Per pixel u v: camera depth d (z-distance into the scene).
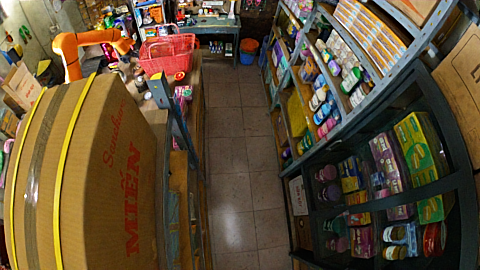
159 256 0.292
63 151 0.138
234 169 1.935
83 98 0.178
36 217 0.086
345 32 0.736
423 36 0.301
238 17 2.104
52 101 0.168
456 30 0.236
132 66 1.211
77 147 0.147
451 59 0.229
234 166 1.951
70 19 1.621
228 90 2.450
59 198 0.111
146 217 0.282
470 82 0.169
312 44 1.108
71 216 0.109
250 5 2.017
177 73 1.165
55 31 1.294
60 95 0.176
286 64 1.757
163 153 0.413
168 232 0.353
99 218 0.141
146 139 0.338
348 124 0.845
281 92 1.897
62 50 0.326
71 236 0.097
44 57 1.487
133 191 0.248
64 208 0.110
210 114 2.228
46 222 0.091
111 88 0.197
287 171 1.707
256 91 2.507
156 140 0.413
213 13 2.045
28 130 0.133
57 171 0.127
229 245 1.532
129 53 0.808
